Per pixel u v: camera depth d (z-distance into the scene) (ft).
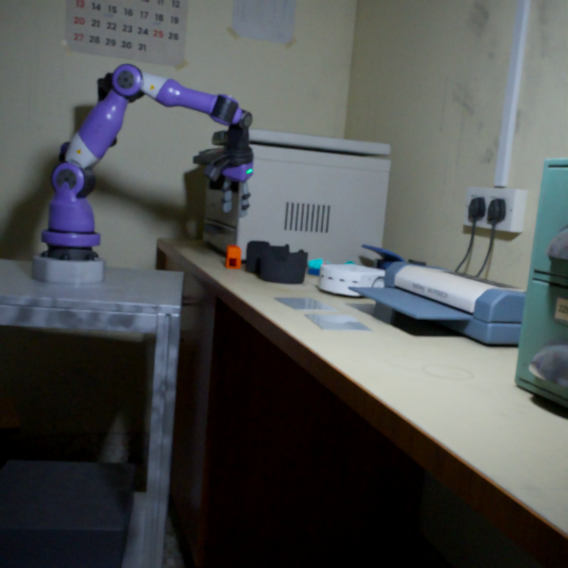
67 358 7.245
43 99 6.773
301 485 5.325
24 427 7.218
